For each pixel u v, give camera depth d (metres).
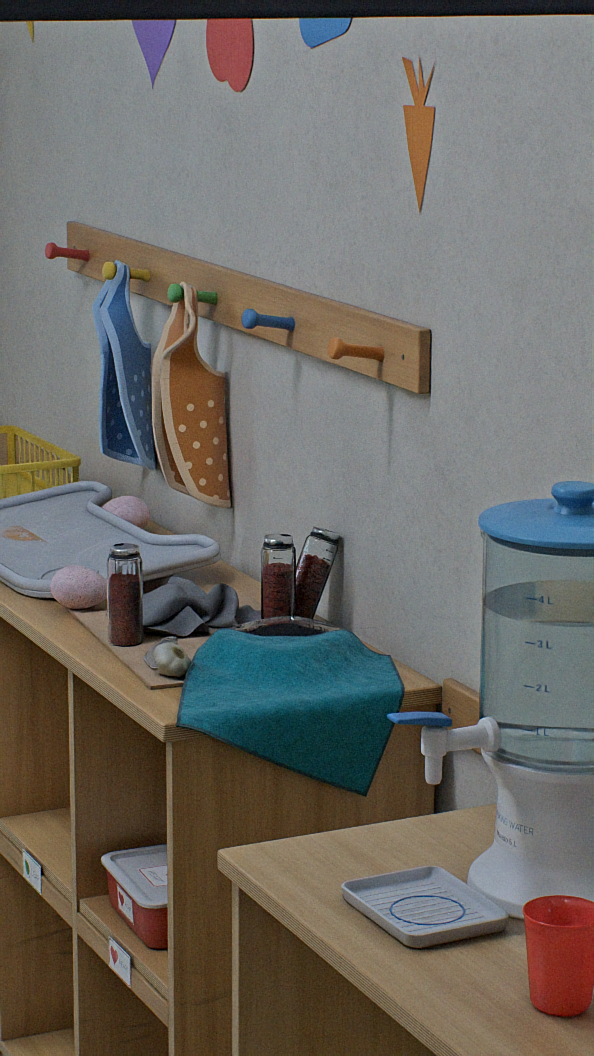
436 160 2.901
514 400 2.789
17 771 3.519
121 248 3.817
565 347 2.677
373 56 3.022
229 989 2.961
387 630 3.141
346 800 2.974
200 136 3.537
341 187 3.138
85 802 3.200
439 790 3.052
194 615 3.174
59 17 0.463
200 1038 2.959
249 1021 2.594
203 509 3.663
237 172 3.430
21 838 3.441
